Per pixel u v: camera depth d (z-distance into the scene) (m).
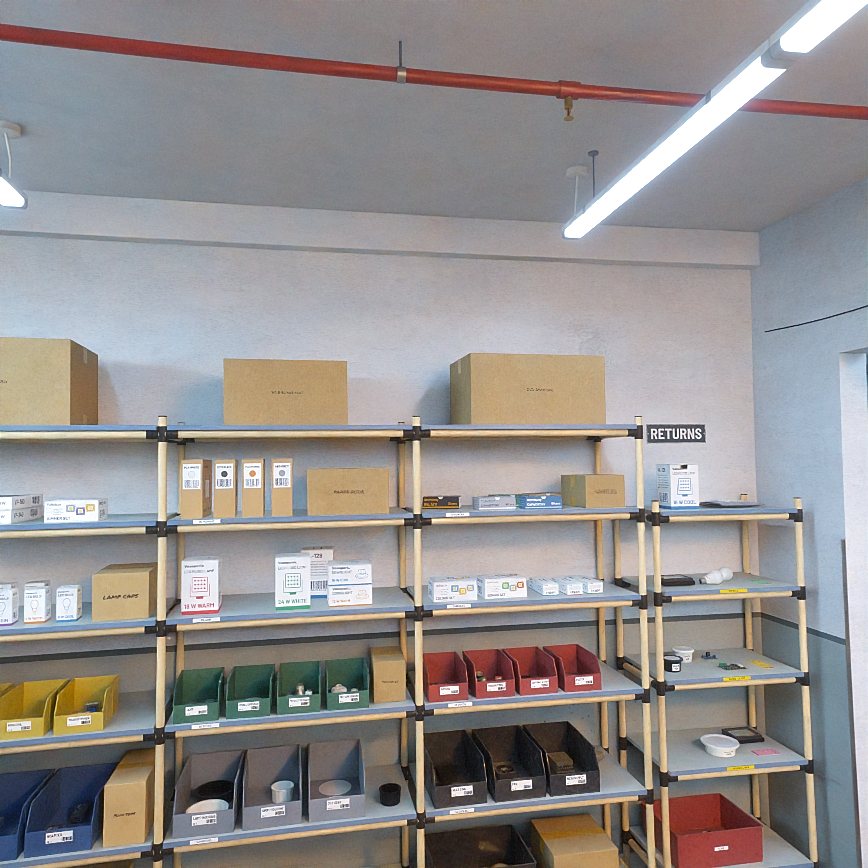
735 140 2.430
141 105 2.148
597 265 3.313
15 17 1.741
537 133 2.347
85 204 2.834
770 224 3.299
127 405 2.899
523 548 3.192
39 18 1.744
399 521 2.642
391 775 2.920
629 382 3.321
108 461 2.877
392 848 3.031
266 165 2.571
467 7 1.704
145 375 2.917
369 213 3.048
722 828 3.193
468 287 3.191
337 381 2.633
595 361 2.856
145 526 2.479
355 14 1.725
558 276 3.275
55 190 2.799
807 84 2.085
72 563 2.838
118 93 2.081
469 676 2.796
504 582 2.769
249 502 2.576
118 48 1.693
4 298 2.830
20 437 2.414
